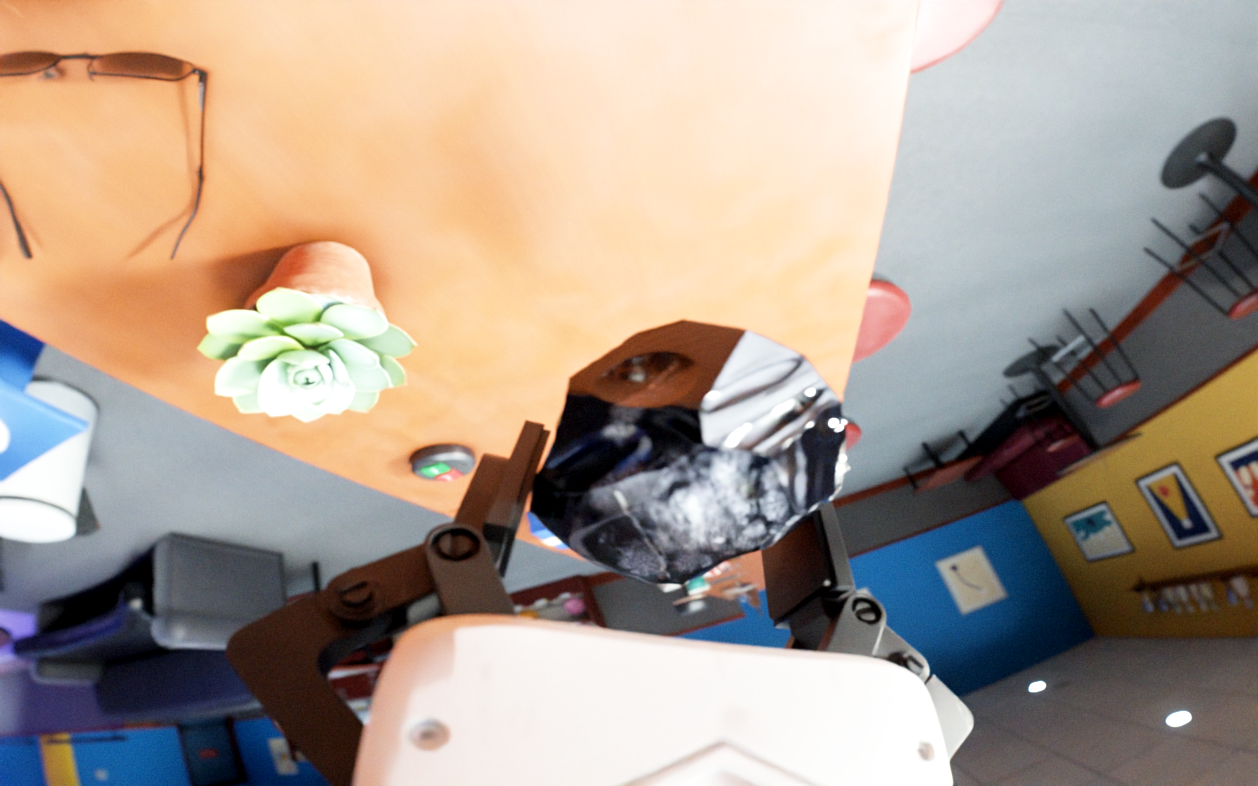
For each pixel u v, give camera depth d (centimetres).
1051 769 268.0
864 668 9.0
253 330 20.0
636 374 10.3
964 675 552.4
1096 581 521.1
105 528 133.0
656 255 36.6
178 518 150.9
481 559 9.1
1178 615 392.6
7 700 205.3
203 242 20.2
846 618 11.7
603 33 18.8
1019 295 265.4
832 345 58.9
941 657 565.4
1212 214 222.8
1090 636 551.1
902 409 398.2
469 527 9.6
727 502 10.6
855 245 42.0
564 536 12.1
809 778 6.8
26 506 57.7
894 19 21.0
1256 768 151.6
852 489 642.7
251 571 190.9
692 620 482.9
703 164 29.4
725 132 27.3
